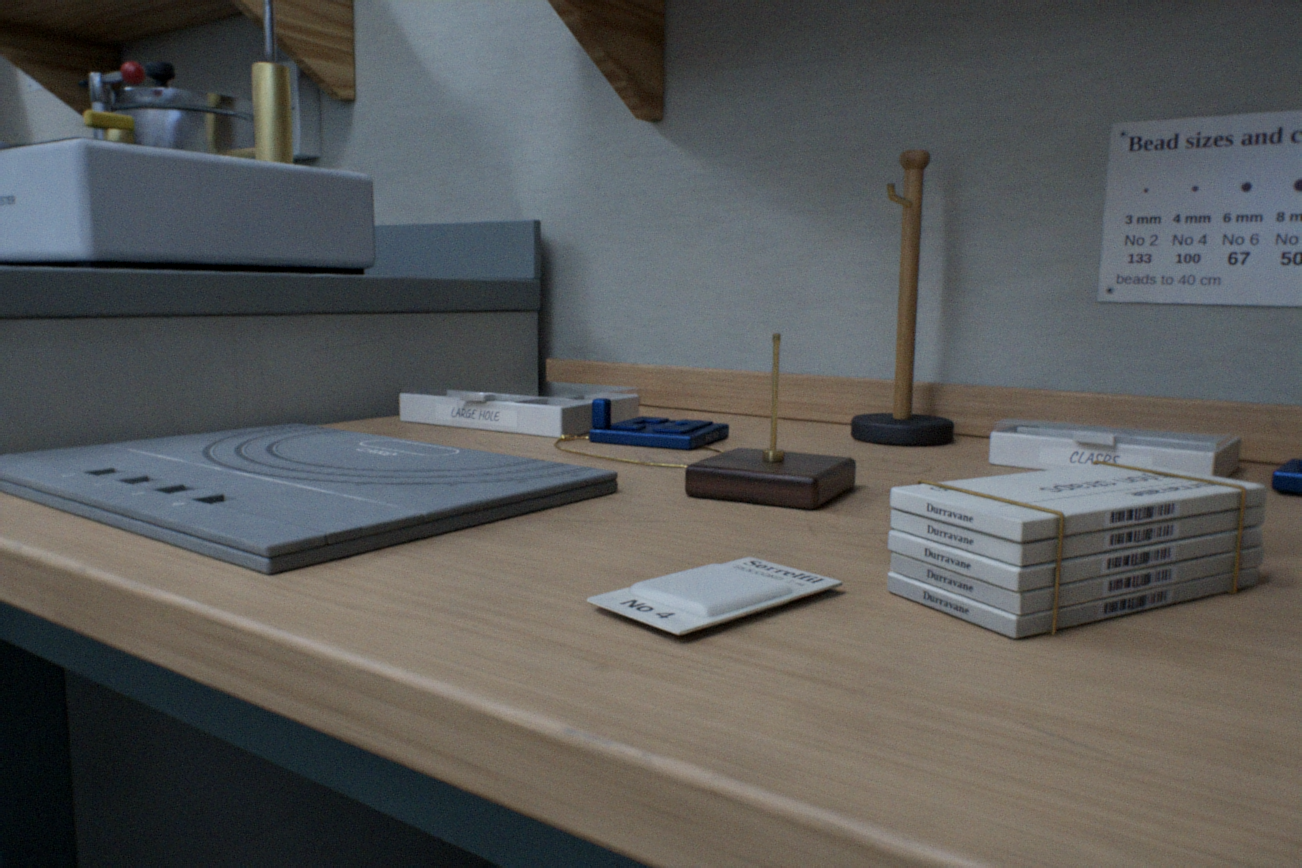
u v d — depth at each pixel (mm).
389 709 296
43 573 416
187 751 768
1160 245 729
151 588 371
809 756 243
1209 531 369
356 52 1198
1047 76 763
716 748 246
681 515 501
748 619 343
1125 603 350
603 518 492
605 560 416
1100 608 343
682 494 552
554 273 1060
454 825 364
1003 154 787
